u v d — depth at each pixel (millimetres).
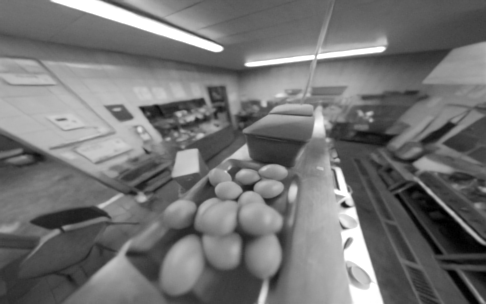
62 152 1392
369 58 2592
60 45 1191
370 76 2773
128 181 1813
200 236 228
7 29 898
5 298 1080
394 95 2716
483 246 1157
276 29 1091
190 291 165
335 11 849
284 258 169
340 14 890
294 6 774
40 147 1262
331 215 277
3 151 2997
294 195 269
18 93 1088
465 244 1190
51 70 1163
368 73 2753
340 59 2755
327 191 338
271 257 160
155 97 2055
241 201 244
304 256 214
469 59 1207
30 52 1080
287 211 255
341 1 746
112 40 1176
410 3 795
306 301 170
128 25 915
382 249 1289
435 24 1131
